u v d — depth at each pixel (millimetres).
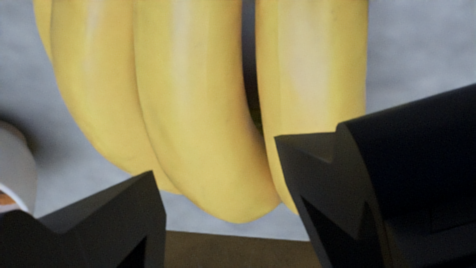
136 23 238
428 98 85
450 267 67
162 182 315
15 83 377
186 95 240
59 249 98
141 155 297
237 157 268
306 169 122
